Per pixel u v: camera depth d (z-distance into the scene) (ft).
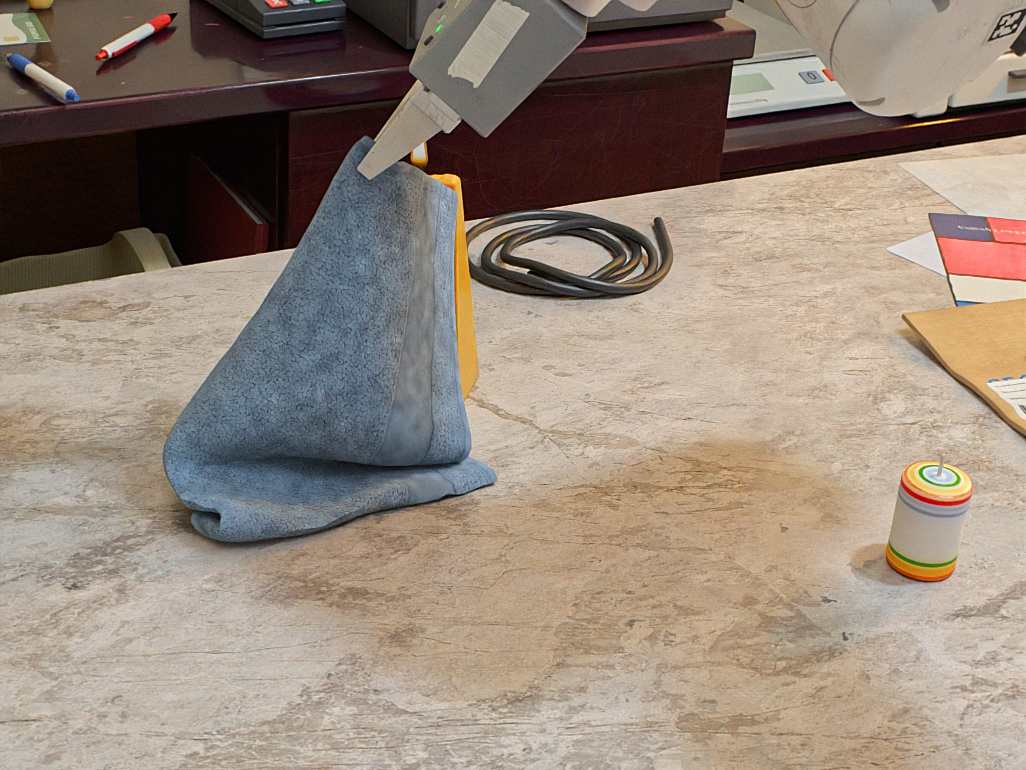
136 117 4.222
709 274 4.166
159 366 3.581
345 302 3.034
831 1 2.350
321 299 3.024
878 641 2.868
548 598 2.924
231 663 2.713
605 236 4.271
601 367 3.696
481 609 2.884
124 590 2.869
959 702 2.732
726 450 3.409
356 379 3.072
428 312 3.184
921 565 3.015
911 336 3.925
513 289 3.991
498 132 4.836
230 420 3.049
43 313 3.768
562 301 3.979
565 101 4.897
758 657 2.810
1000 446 3.489
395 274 3.080
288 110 4.421
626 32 4.925
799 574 3.033
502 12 2.699
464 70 2.754
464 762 2.538
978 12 2.332
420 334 3.160
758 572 3.031
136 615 2.810
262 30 4.620
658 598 2.943
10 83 4.229
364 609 2.864
